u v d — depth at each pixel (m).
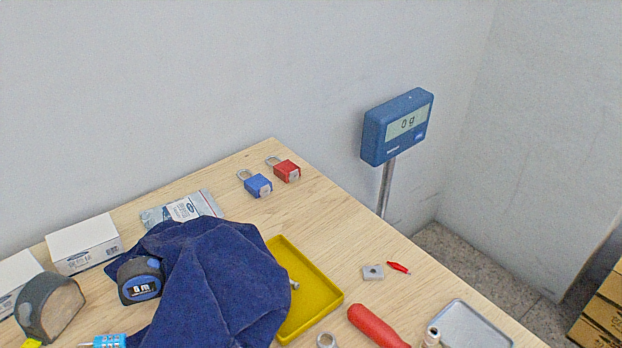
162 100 0.814
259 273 0.657
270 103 0.995
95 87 0.722
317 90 1.073
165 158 0.885
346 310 0.672
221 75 0.871
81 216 0.828
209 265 0.648
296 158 0.948
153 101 0.804
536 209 1.608
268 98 0.983
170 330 0.589
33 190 0.743
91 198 0.822
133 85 0.763
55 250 0.694
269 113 1.009
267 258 0.674
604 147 1.341
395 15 1.119
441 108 1.531
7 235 0.754
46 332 0.607
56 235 0.717
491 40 1.480
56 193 0.772
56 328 0.624
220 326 0.586
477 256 1.890
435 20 1.242
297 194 0.864
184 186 0.877
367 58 1.134
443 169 1.810
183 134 0.884
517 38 1.410
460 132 1.732
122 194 0.863
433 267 0.735
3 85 0.636
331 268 0.731
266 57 0.920
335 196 0.861
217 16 0.799
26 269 0.666
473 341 0.633
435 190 1.868
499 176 1.675
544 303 1.718
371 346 0.629
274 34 0.903
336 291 0.684
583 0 1.227
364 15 1.046
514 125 1.541
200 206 0.816
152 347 0.577
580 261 1.557
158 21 0.734
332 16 0.981
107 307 0.671
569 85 1.346
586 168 1.408
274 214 0.823
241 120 0.965
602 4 1.197
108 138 0.783
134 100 0.778
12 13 0.599
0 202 0.718
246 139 1.004
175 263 0.657
